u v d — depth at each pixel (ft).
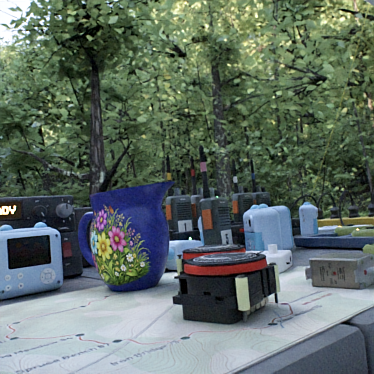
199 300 0.986
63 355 0.824
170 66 28.121
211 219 2.130
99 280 1.882
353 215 3.741
